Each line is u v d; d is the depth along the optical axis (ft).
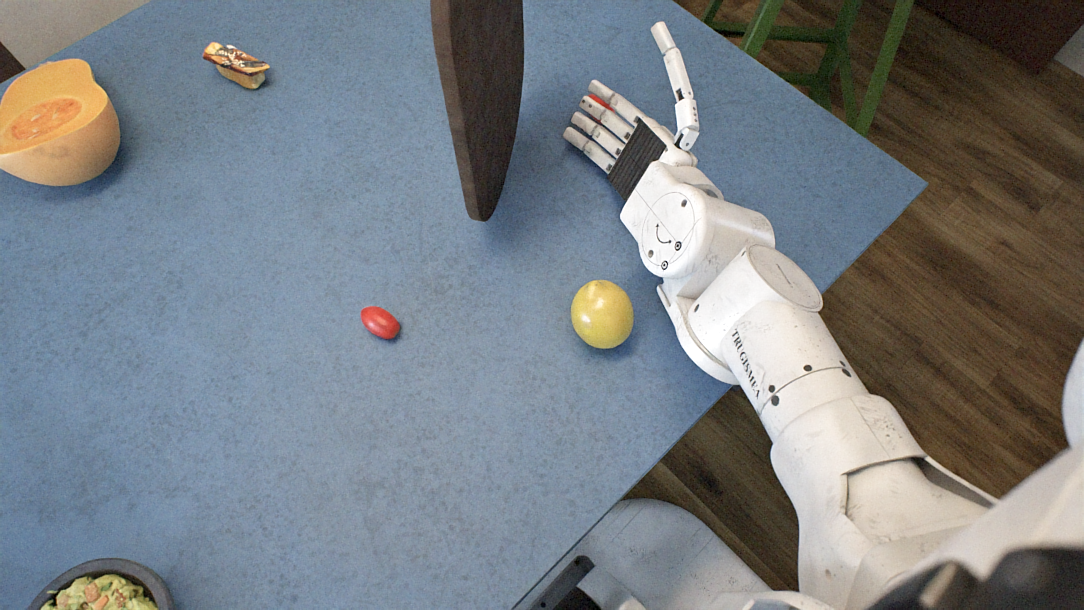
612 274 2.479
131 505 2.128
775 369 1.662
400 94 2.822
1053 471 0.454
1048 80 6.069
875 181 2.658
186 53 2.907
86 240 2.522
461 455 2.201
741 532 4.444
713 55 2.924
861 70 6.102
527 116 2.779
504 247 2.523
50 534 2.091
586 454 2.205
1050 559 0.345
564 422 2.249
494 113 2.201
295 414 2.253
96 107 2.440
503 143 2.462
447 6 1.503
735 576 3.179
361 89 2.831
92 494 2.141
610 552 3.219
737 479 4.586
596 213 2.587
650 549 3.226
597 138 2.573
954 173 5.642
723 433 4.717
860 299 5.153
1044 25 5.763
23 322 2.383
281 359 2.333
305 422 2.242
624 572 3.182
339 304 2.421
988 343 5.011
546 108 2.797
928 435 4.721
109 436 2.218
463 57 1.691
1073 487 0.412
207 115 2.769
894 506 1.391
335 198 2.607
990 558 0.435
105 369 2.314
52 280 2.452
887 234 5.393
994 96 5.988
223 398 2.274
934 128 5.836
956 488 1.491
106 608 1.847
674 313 1.990
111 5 3.274
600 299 2.184
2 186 2.619
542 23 2.994
